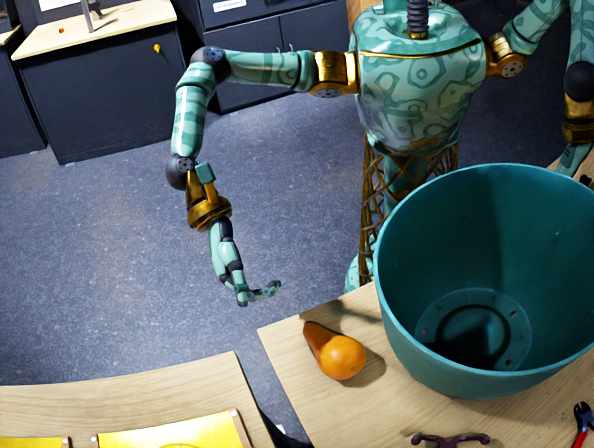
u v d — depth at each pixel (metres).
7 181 1.841
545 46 2.753
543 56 2.603
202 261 1.354
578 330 0.268
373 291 0.513
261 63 0.682
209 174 0.431
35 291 1.108
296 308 1.108
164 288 1.211
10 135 2.085
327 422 0.301
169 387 0.385
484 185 0.459
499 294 0.440
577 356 0.174
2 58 1.982
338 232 1.454
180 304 1.137
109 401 0.343
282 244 1.425
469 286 0.470
